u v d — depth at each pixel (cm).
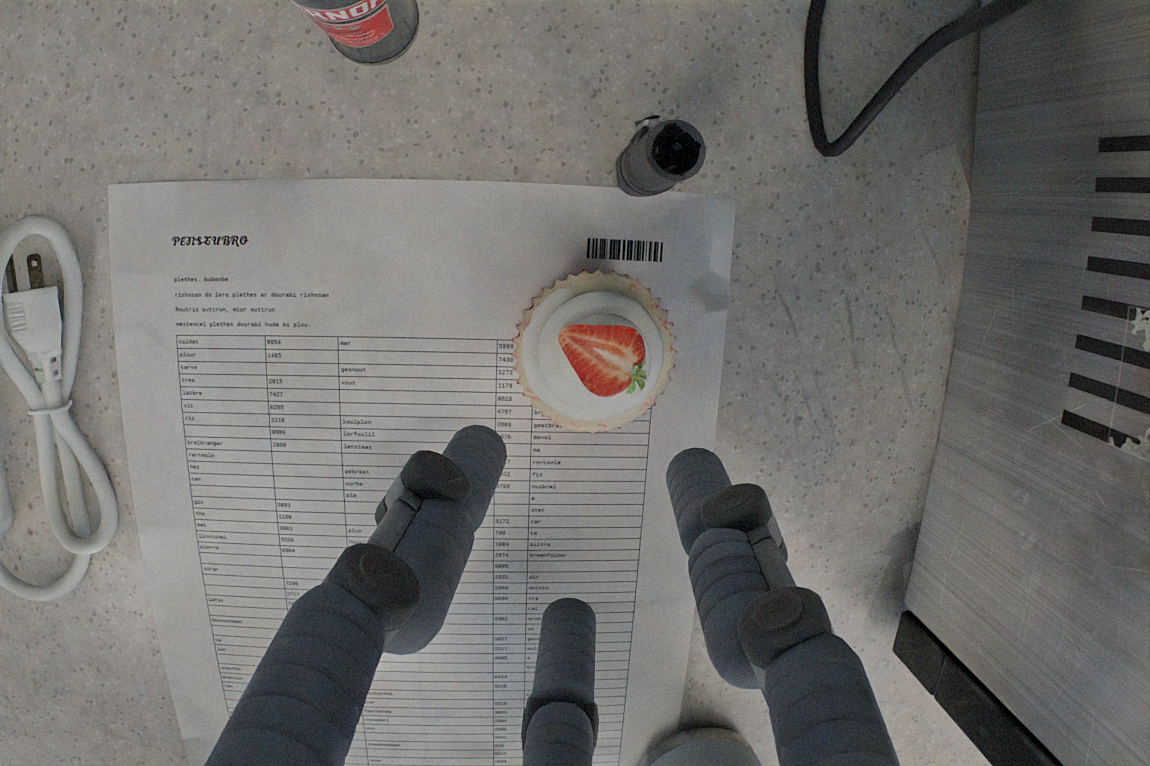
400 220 30.9
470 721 38.0
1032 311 28.0
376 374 32.5
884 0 30.6
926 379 36.0
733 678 11.3
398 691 37.0
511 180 31.1
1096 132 23.3
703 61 30.6
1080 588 24.4
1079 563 24.6
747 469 36.0
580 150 31.1
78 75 27.2
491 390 33.4
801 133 32.0
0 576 31.1
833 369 35.2
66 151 28.0
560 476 34.9
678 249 32.7
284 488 33.4
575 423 30.0
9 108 27.0
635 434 34.7
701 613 12.6
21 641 33.9
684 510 15.9
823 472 36.6
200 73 28.1
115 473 32.2
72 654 34.5
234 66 28.2
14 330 26.9
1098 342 24.0
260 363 31.7
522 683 37.7
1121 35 21.2
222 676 35.7
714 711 39.9
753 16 30.3
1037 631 26.7
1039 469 27.4
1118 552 22.6
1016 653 27.9
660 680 38.7
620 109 30.8
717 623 11.7
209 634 34.9
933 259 34.3
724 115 31.4
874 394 35.8
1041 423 27.4
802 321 34.3
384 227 30.9
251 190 29.7
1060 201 25.8
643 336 27.7
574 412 29.2
